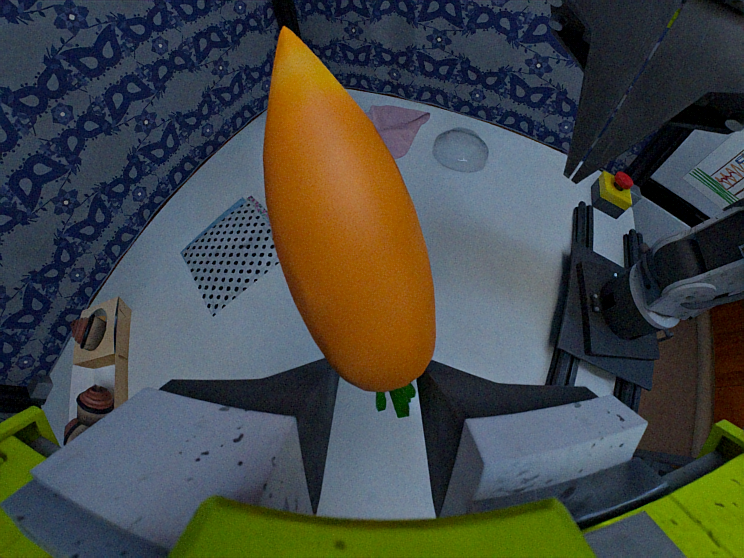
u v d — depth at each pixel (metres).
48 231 0.272
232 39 0.432
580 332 0.283
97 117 0.283
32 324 0.274
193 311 0.368
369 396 0.304
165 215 0.475
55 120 0.224
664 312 0.193
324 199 0.050
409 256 0.058
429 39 0.443
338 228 0.052
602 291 0.286
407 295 0.060
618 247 0.376
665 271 0.177
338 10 0.456
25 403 0.245
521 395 0.050
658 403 0.899
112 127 0.316
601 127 0.052
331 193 0.050
